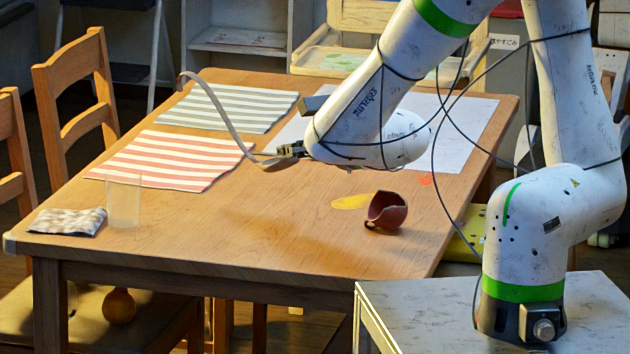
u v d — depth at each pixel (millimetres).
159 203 3687
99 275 3522
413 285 3224
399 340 2994
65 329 3603
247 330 4924
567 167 3034
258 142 4092
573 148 3055
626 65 5764
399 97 3096
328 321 4999
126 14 6854
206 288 3478
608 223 3101
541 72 3071
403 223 3618
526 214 2926
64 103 6903
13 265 5321
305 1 6537
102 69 4540
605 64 5780
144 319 3819
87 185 3779
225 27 6768
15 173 4026
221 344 4322
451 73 4675
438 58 3006
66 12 6907
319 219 3626
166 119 4224
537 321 2949
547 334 2939
